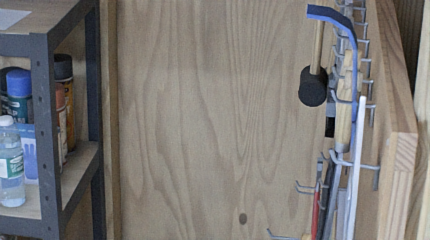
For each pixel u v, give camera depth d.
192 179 2.327
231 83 2.200
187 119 2.257
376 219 0.840
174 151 2.300
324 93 1.753
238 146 2.269
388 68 0.899
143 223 2.405
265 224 2.353
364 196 1.050
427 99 0.782
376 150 0.918
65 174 2.047
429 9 0.750
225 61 2.178
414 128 0.764
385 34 1.000
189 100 2.235
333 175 1.186
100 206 2.292
